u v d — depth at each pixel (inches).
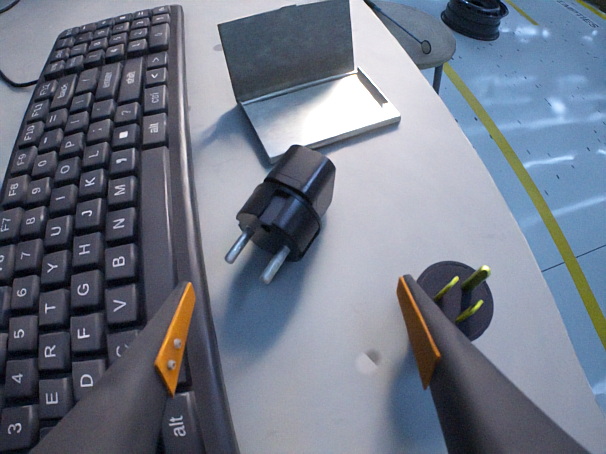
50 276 5.73
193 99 9.33
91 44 9.80
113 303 5.58
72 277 5.76
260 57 8.55
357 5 12.18
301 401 5.58
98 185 6.83
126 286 5.76
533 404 2.43
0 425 4.44
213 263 6.87
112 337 5.28
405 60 10.24
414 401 5.52
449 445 2.74
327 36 8.86
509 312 6.25
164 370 3.29
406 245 7.03
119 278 5.85
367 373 5.80
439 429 5.24
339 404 5.55
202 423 4.92
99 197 6.88
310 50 8.94
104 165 7.24
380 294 6.53
